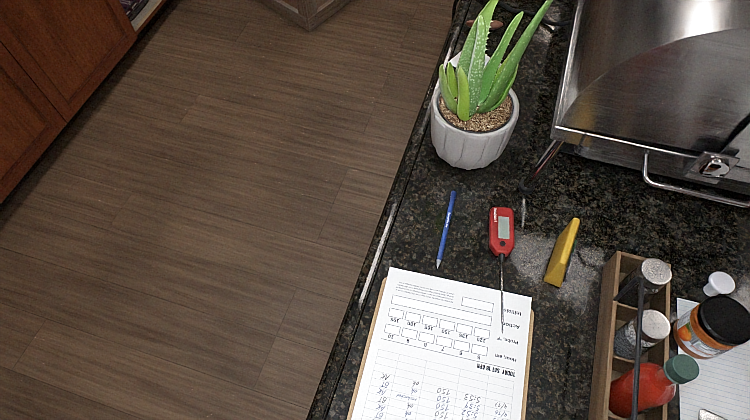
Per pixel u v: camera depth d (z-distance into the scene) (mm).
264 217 1894
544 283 762
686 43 553
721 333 637
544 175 865
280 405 1544
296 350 1631
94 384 1588
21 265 1810
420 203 841
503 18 1079
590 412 659
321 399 688
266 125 2130
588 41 704
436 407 669
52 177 2011
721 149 679
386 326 727
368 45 2374
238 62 2332
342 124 2124
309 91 2227
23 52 1757
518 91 968
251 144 2078
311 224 1874
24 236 1872
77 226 1890
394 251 795
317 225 1871
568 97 700
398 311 739
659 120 650
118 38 2172
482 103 810
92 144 2095
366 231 1854
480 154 806
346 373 699
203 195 1951
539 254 787
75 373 1607
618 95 638
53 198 1958
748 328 639
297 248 1823
